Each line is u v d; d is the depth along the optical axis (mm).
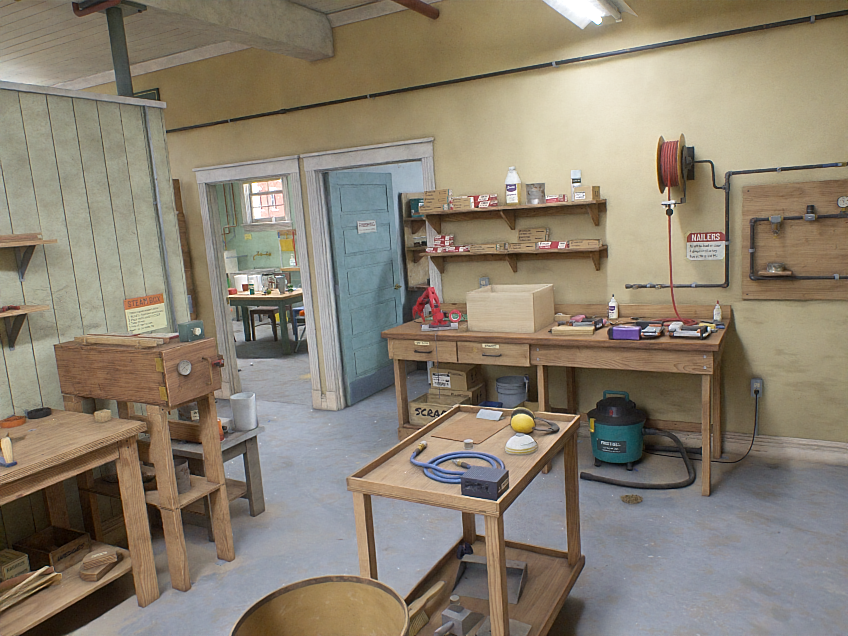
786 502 3503
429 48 4726
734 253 4004
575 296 4532
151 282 3779
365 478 2277
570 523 2733
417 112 4862
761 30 3733
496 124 4586
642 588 2829
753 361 4061
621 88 4148
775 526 3264
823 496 3540
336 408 5714
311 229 5506
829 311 3817
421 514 3662
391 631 1825
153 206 3781
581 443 4554
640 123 4131
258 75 5509
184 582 3042
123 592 3086
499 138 4593
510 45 4440
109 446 2786
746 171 3829
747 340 4056
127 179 3630
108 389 3069
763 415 4088
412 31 4766
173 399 2890
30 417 3061
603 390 4555
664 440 4388
